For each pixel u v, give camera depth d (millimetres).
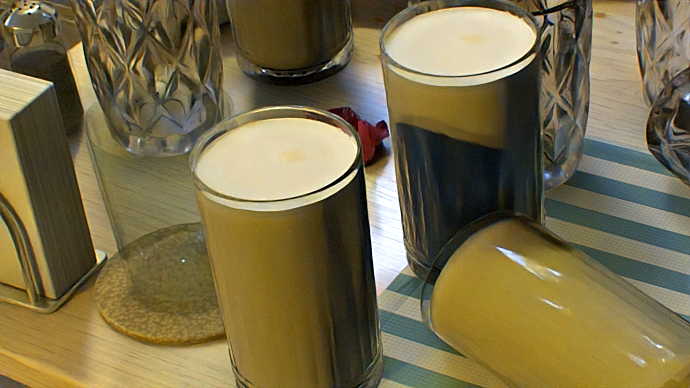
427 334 931
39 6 1066
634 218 991
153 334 946
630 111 1074
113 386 924
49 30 1065
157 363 935
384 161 1057
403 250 990
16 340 959
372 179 1044
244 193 812
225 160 834
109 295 974
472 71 874
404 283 965
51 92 924
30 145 921
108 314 962
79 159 1086
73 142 1101
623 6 1167
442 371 908
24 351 952
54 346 953
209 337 942
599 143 1048
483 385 897
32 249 958
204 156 838
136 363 936
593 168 1030
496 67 874
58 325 966
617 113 1074
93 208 1046
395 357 919
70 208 964
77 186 965
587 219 994
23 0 1073
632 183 1016
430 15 917
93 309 974
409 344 926
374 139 1048
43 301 977
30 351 951
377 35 1166
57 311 975
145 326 951
